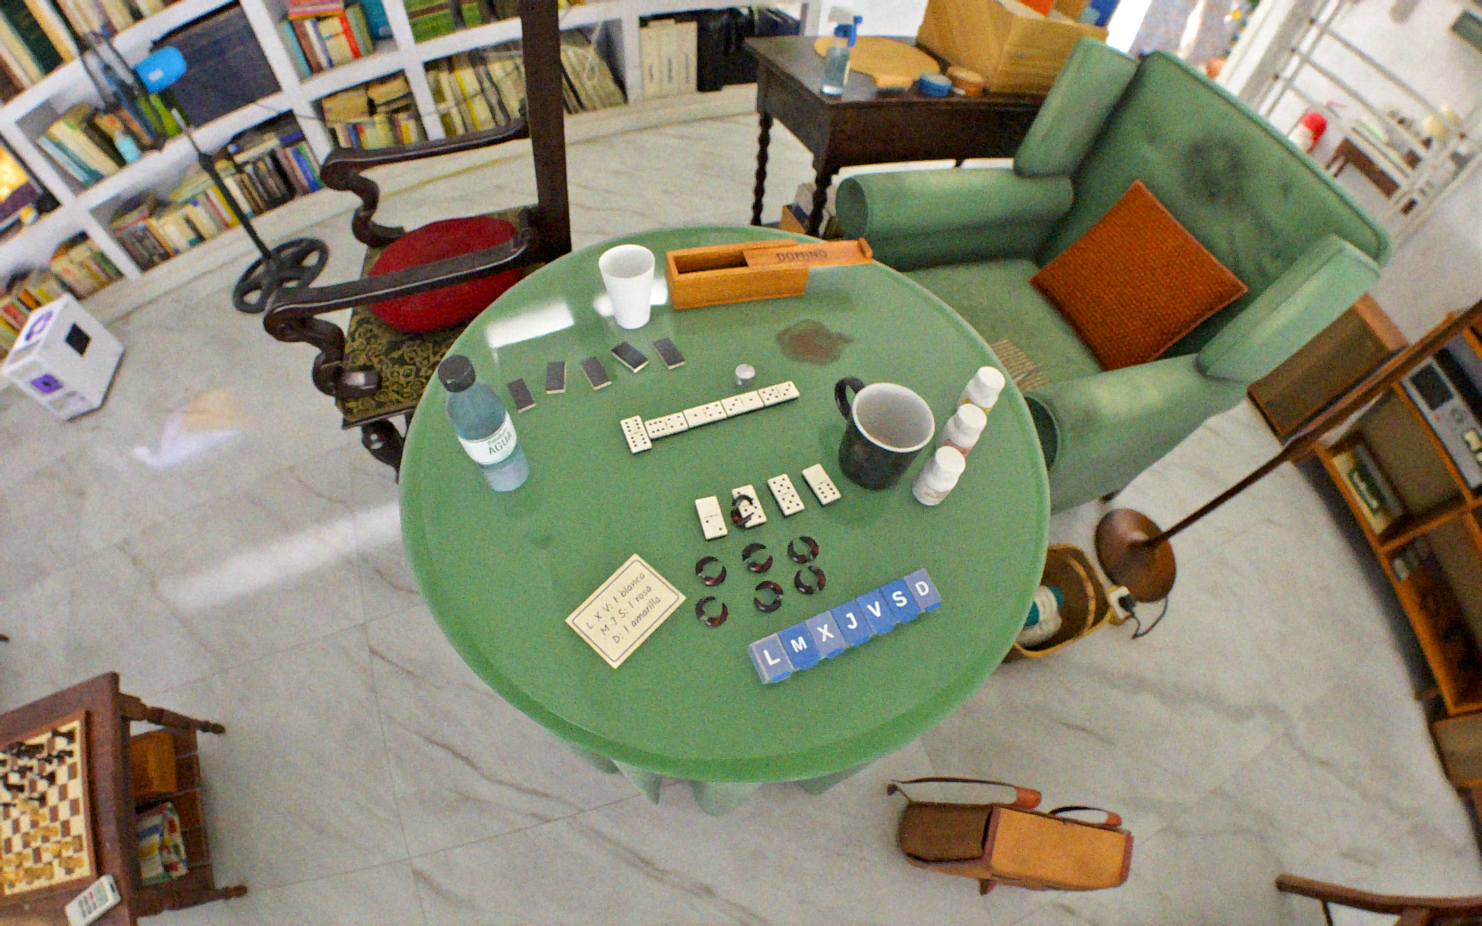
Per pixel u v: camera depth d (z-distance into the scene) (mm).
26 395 1853
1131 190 924
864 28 2428
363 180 1093
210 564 1453
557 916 1109
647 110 2135
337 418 1625
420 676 1316
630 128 2188
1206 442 1512
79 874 735
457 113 1902
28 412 1804
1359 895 753
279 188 1889
